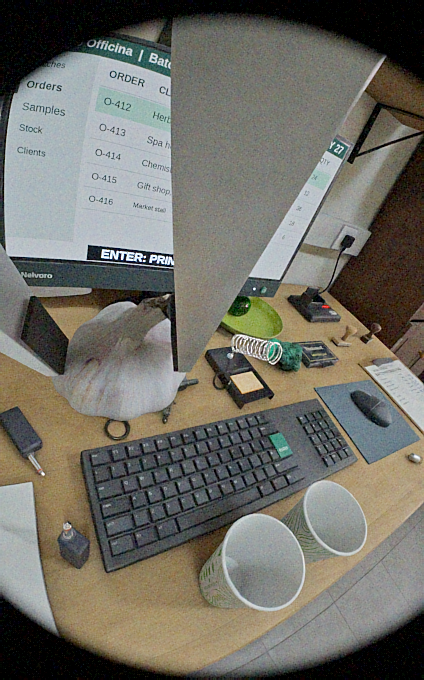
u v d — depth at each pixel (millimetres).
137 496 317
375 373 766
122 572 273
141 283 505
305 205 542
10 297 76
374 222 1004
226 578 212
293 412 513
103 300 593
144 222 432
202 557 311
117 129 330
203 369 546
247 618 276
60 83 267
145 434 404
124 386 110
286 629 832
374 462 521
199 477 361
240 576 303
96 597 247
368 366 781
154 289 526
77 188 358
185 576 290
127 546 278
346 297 1125
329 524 333
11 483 294
